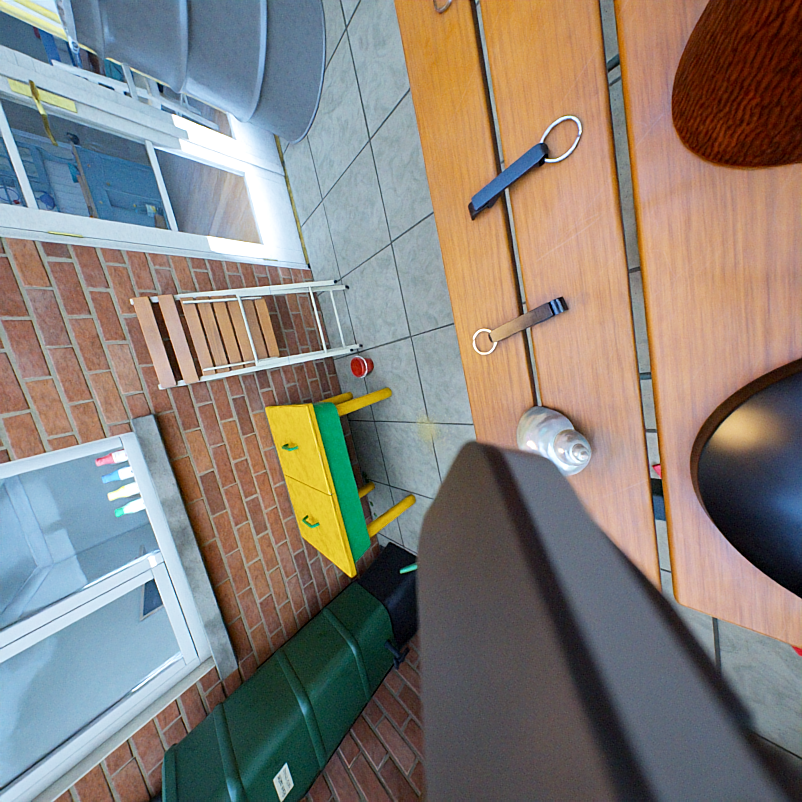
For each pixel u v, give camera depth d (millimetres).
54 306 968
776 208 128
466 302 253
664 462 180
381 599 1437
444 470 1312
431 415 1287
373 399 1352
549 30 169
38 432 924
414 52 231
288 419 1212
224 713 1062
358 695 1213
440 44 215
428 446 1353
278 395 1521
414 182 1051
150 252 1167
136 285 1128
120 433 1062
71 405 981
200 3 926
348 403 1253
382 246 1249
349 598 1480
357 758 1130
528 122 187
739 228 137
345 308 1569
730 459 146
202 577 1173
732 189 135
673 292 158
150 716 1070
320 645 1253
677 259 154
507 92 192
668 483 181
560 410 217
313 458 1112
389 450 1598
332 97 1248
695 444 164
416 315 1204
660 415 175
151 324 1118
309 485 1225
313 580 1593
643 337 691
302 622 1527
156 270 1179
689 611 760
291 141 1531
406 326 1265
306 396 1642
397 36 960
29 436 909
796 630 156
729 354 149
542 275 203
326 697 1103
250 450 1396
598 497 213
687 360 161
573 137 173
